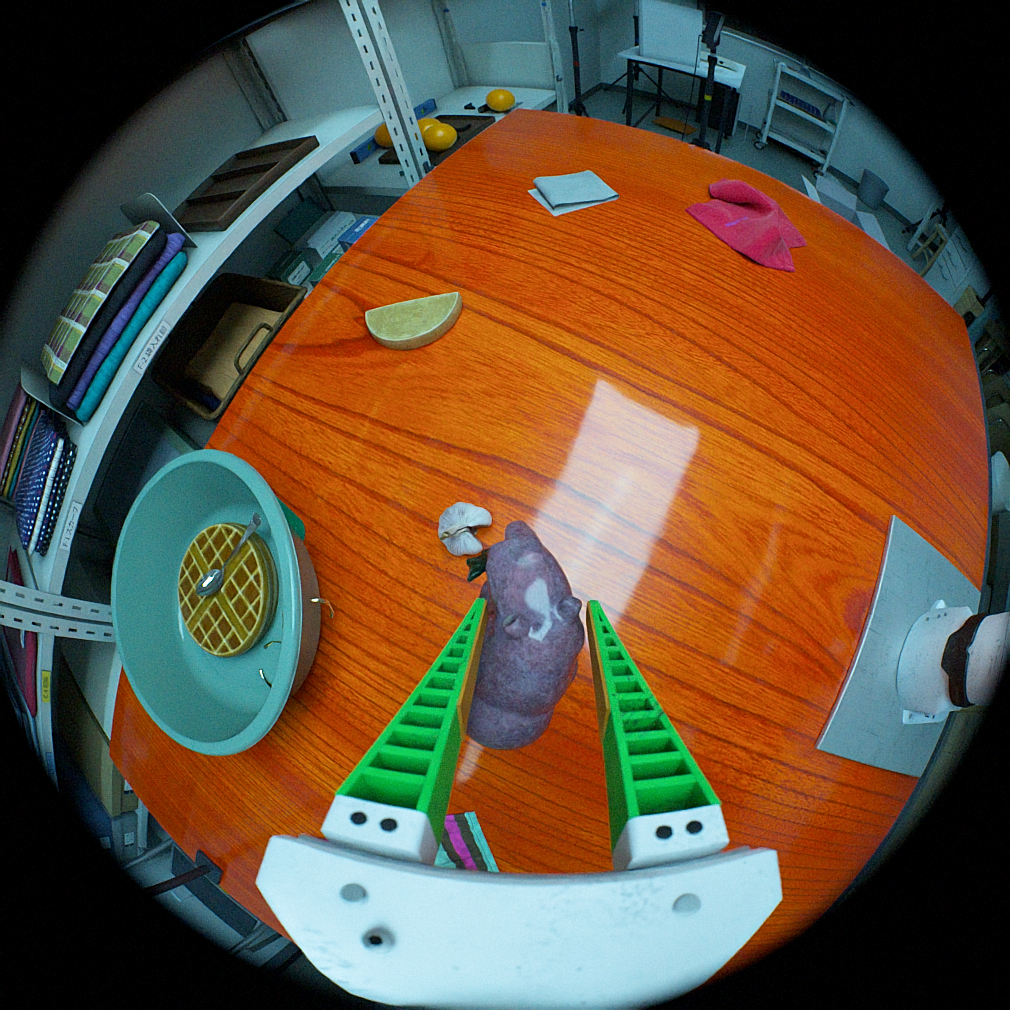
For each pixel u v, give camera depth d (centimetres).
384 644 44.9
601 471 47.1
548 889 5.5
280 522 36.9
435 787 8.9
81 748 54.2
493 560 19.1
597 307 53.4
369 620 45.8
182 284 47.7
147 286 43.5
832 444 44.0
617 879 5.6
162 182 52.9
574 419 49.2
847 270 51.3
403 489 49.6
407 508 48.9
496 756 40.0
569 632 17.1
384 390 53.8
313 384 55.9
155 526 44.3
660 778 8.6
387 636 45.1
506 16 94.0
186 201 57.1
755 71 121.5
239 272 93.9
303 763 41.6
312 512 50.4
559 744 39.6
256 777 41.3
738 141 175.2
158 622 44.0
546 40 79.3
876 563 38.8
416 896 5.2
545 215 60.1
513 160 66.7
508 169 65.7
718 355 49.3
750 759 35.5
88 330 36.1
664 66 105.0
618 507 45.8
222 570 44.9
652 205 58.8
